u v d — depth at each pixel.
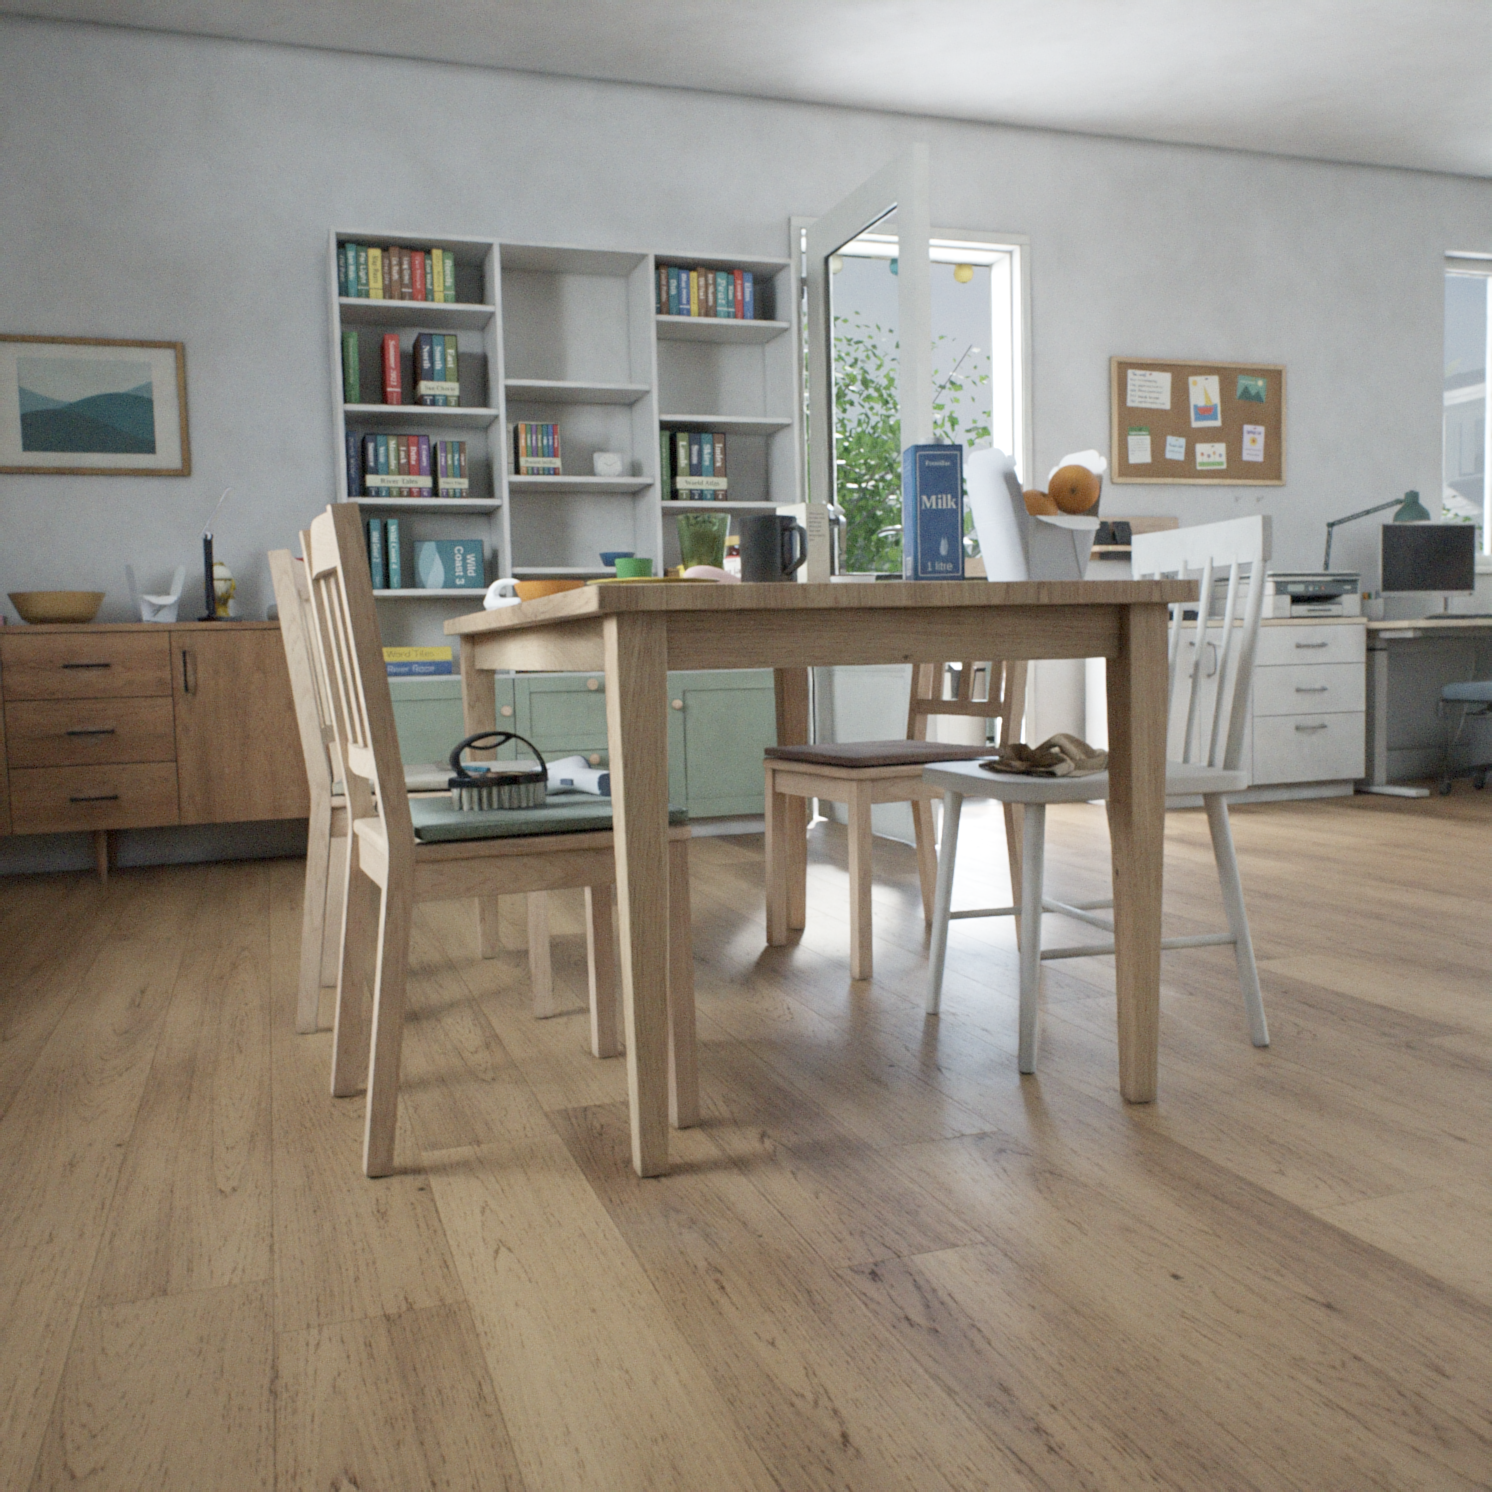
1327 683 5.604
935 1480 1.103
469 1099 2.087
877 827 4.878
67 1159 1.876
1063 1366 1.272
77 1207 1.708
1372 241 6.128
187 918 3.644
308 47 4.660
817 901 3.656
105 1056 2.369
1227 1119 1.916
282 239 4.674
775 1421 1.194
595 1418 1.205
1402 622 5.505
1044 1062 2.198
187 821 4.302
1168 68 5.011
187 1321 1.403
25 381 4.444
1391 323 6.189
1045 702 5.735
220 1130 1.977
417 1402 1.239
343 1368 1.302
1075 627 1.917
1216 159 5.843
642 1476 1.119
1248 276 5.930
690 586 1.680
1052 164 5.594
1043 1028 2.393
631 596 1.657
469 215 4.868
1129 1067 1.992
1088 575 5.764
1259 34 4.748
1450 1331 1.318
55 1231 1.636
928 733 4.510
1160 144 5.751
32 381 4.451
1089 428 5.723
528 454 4.717
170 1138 1.949
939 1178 1.729
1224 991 2.613
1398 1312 1.357
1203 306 5.866
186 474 4.607
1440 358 6.289
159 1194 1.743
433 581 4.709
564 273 4.955
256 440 4.686
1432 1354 1.277
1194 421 5.869
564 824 1.842
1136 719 1.933
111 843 4.550
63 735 4.174
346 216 4.736
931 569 1.855
